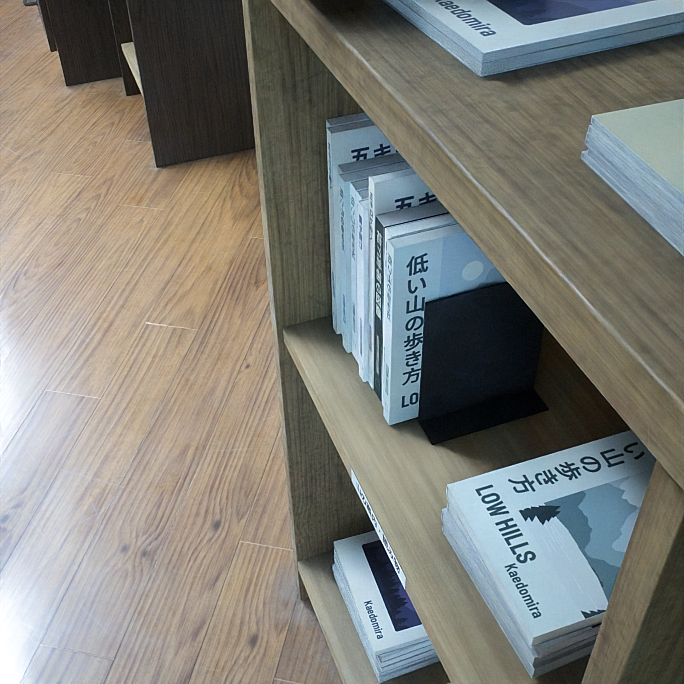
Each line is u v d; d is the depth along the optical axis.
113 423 1.398
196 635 1.120
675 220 0.270
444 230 0.641
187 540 1.229
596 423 0.745
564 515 0.613
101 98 2.244
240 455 1.344
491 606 0.613
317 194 0.764
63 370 1.492
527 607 0.560
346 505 1.062
